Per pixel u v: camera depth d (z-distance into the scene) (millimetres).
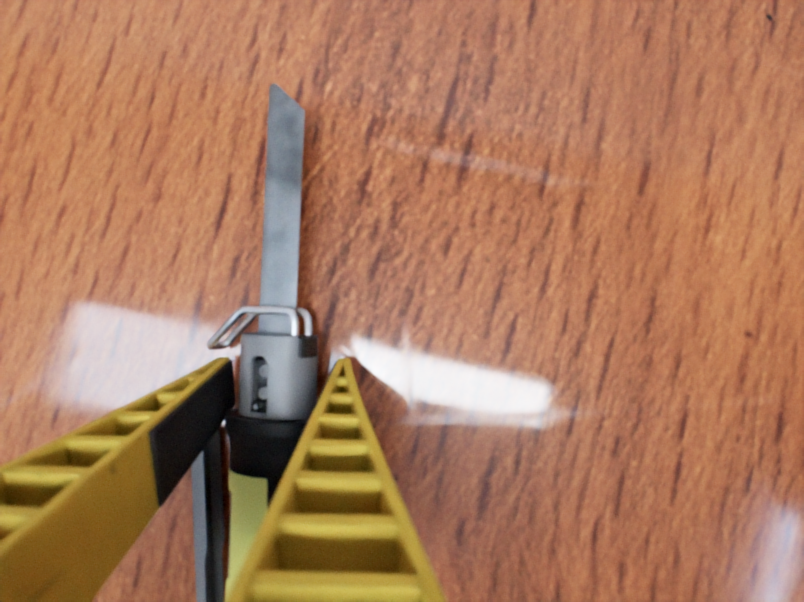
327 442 113
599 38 193
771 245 190
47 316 182
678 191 191
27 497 100
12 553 77
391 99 190
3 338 182
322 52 190
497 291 187
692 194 191
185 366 183
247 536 154
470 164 189
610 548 182
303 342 159
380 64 191
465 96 191
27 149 186
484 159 190
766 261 190
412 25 192
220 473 177
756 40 195
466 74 191
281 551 86
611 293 188
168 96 188
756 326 188
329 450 112
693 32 195
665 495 184
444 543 181
